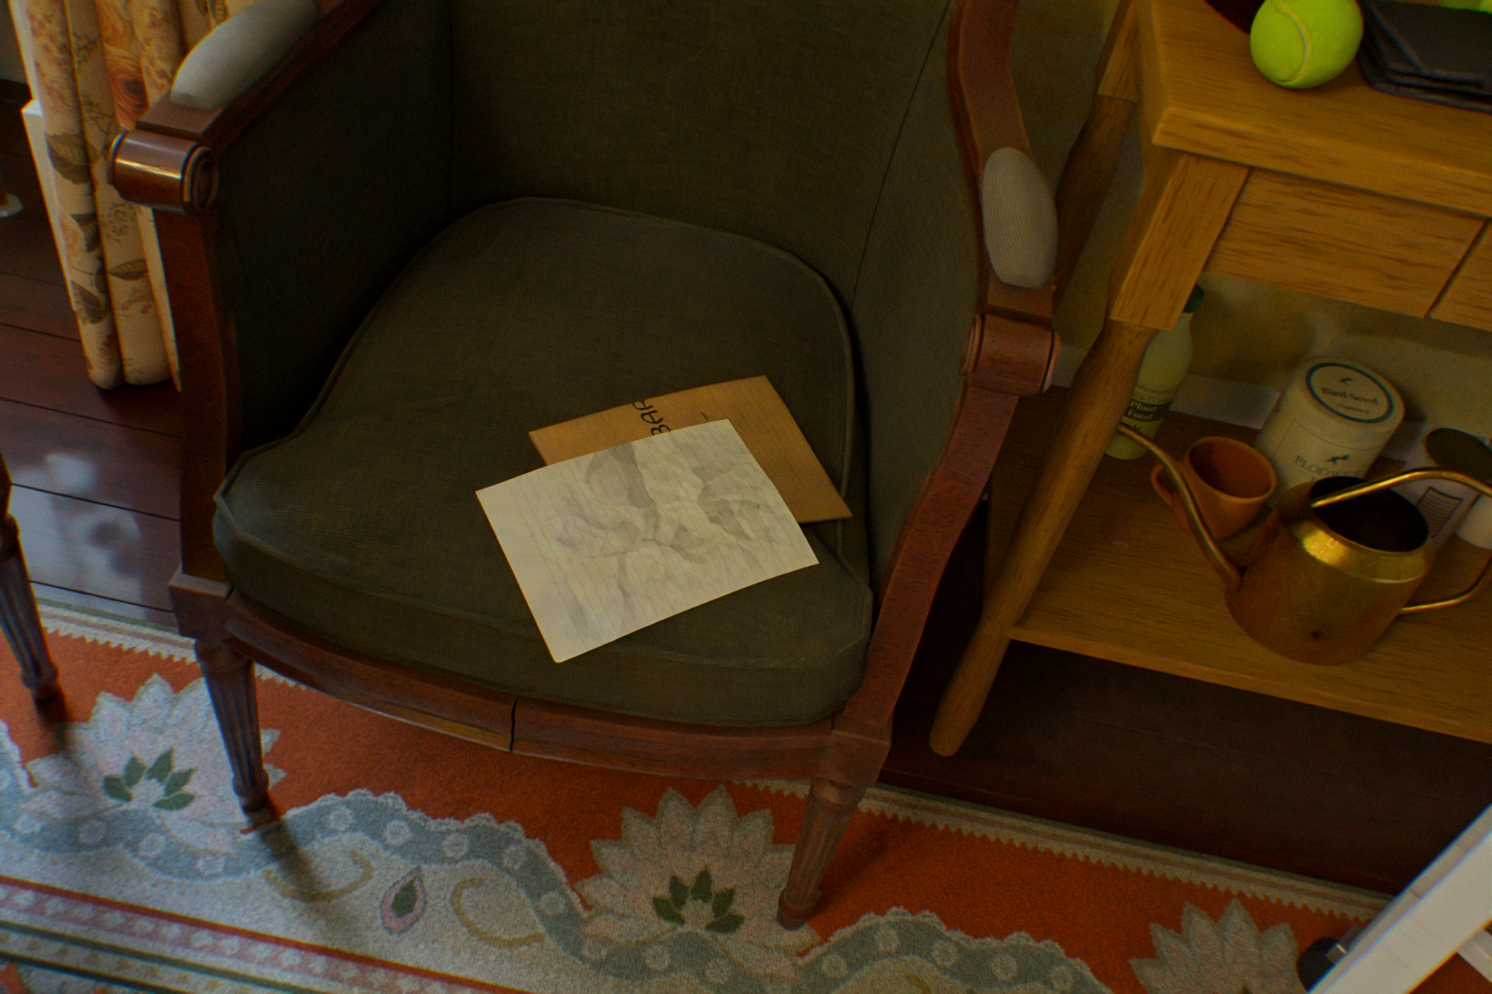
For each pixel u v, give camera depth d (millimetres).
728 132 1262
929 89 1124
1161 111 870
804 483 1060
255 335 1034
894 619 1011
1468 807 1479
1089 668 1536
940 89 1116
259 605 1014
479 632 956
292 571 965
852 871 1315
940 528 991
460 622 955
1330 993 680
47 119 1343
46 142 1373
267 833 1256
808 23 1184
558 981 1200
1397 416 1353
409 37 1127
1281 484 1407
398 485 993
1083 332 1528
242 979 1162
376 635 980
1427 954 623
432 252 1223
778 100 1231
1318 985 1078
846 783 1070
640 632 957
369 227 1149
